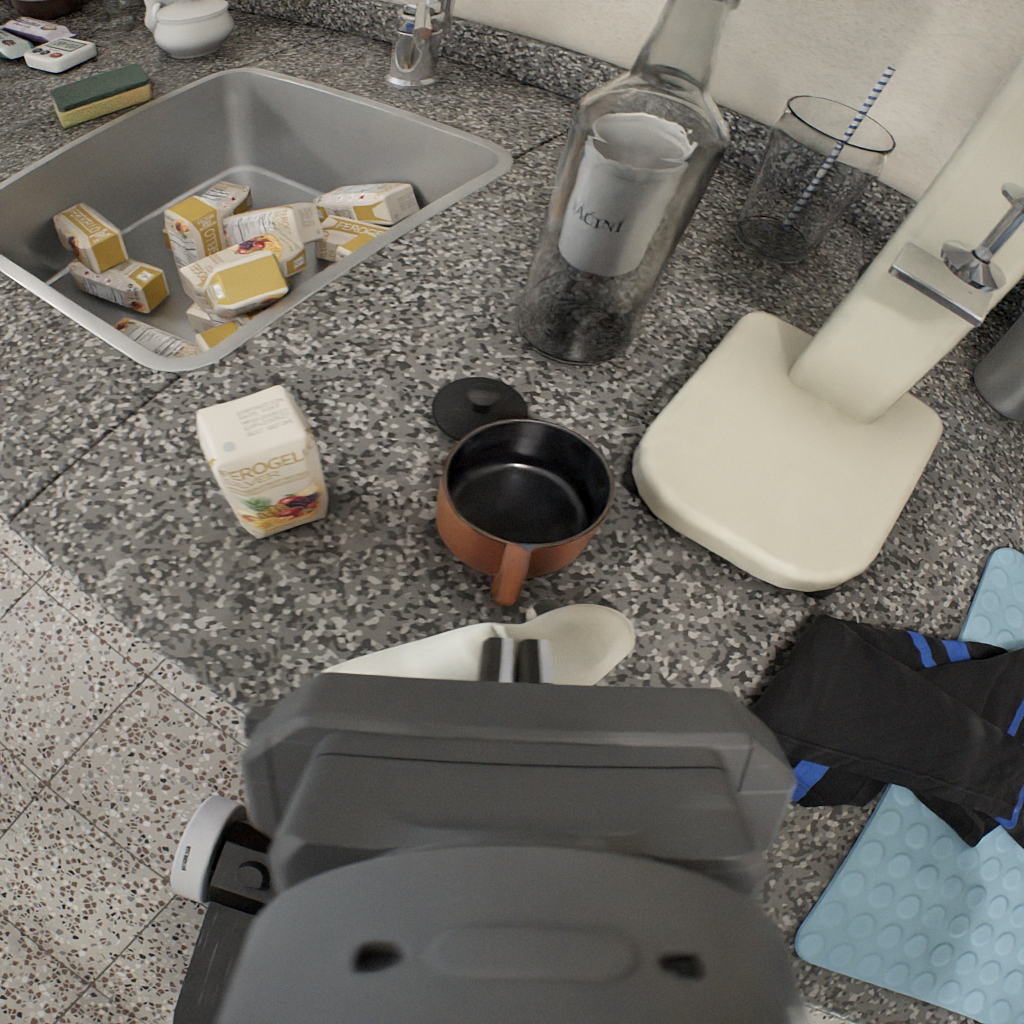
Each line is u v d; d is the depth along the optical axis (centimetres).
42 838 101.3
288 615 38.3
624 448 46.0
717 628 41.3
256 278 45.7
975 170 27.4
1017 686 40.9
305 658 37.4
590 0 54.4
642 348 50.0
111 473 40.4
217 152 72.1
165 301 65.9
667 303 52.5
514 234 53.8
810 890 34.8
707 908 9.0
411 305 49.1
